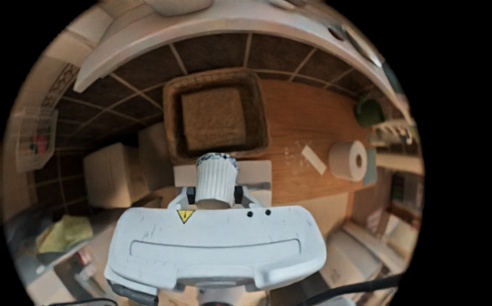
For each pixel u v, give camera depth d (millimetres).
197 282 78
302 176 328
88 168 584
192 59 205
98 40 60
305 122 298
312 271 60
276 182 341
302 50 132
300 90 279
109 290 419
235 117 277
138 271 73
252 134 321
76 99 175
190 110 281
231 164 163
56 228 236
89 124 354
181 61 206
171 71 237
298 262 69
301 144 312
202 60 213
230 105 267
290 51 150
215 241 96
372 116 158
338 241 904
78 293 298
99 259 381
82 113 255
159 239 97
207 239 98
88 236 377
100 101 251
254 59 206
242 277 68
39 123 116
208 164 160
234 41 151
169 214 117
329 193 323
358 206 963
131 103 341
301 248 83
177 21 58
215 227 106
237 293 310
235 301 299
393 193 710
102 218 621
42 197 271
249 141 325
